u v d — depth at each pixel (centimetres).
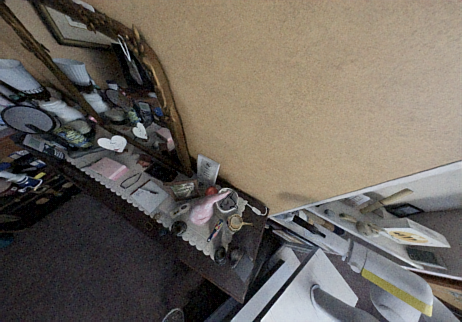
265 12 17.7
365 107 20.3
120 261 101.6
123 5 26.5
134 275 98.2
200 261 54.6
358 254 32.5
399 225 46.5
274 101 26.7
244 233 64.1
